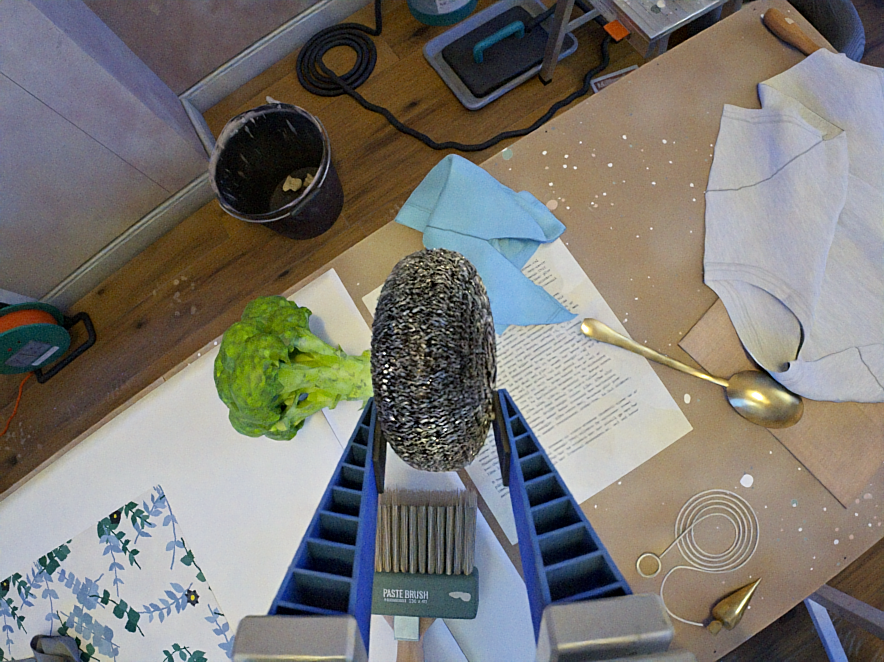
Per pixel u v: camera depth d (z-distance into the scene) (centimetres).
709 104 53.8
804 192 48.3
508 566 49.1
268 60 150.7
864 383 44.7
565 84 136.4
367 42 147.3
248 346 42.1
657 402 49.5
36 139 98.9
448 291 16.0
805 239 47.5
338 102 146.7
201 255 145.2
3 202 106.4
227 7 129.0
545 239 52.1
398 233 56.9
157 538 55.2
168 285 145.4
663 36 83.1
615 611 10.5
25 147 98.7
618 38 85.5
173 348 141.6
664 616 10.3
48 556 57.1
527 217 52.2
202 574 53.6
